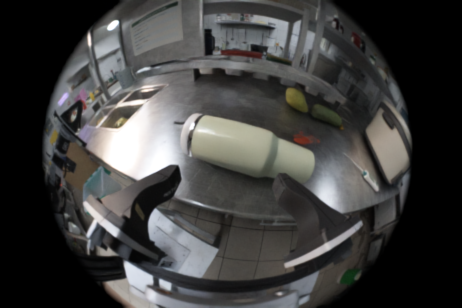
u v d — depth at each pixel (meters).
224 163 0.138
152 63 0.472
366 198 0.119
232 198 0.151
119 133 0.226
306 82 0.292
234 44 1.629
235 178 0.169
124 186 0.963
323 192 0.150
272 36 1.298
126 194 0.051
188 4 0.171
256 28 1.231
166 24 0.261
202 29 0.307
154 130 0.228
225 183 0.164
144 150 0.194
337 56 0.978
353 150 0.213
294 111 0.290
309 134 0.234
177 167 0.091
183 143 0.142
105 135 0.224
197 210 0.917
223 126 0.133
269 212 0.138
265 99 0.316
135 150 0.193
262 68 0.305
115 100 0.452
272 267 0.591
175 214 0.755
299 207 0.068
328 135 0.240
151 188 0.065
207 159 0.145
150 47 0.371
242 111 0.269
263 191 0.157
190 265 0.335
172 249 0.368
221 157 0.133
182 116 0.255
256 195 0.154
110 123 0.320
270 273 0.552
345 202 0.130
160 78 0.485
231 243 0.754
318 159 0.192
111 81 0.889
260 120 0.251
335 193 0.145
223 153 0.130
